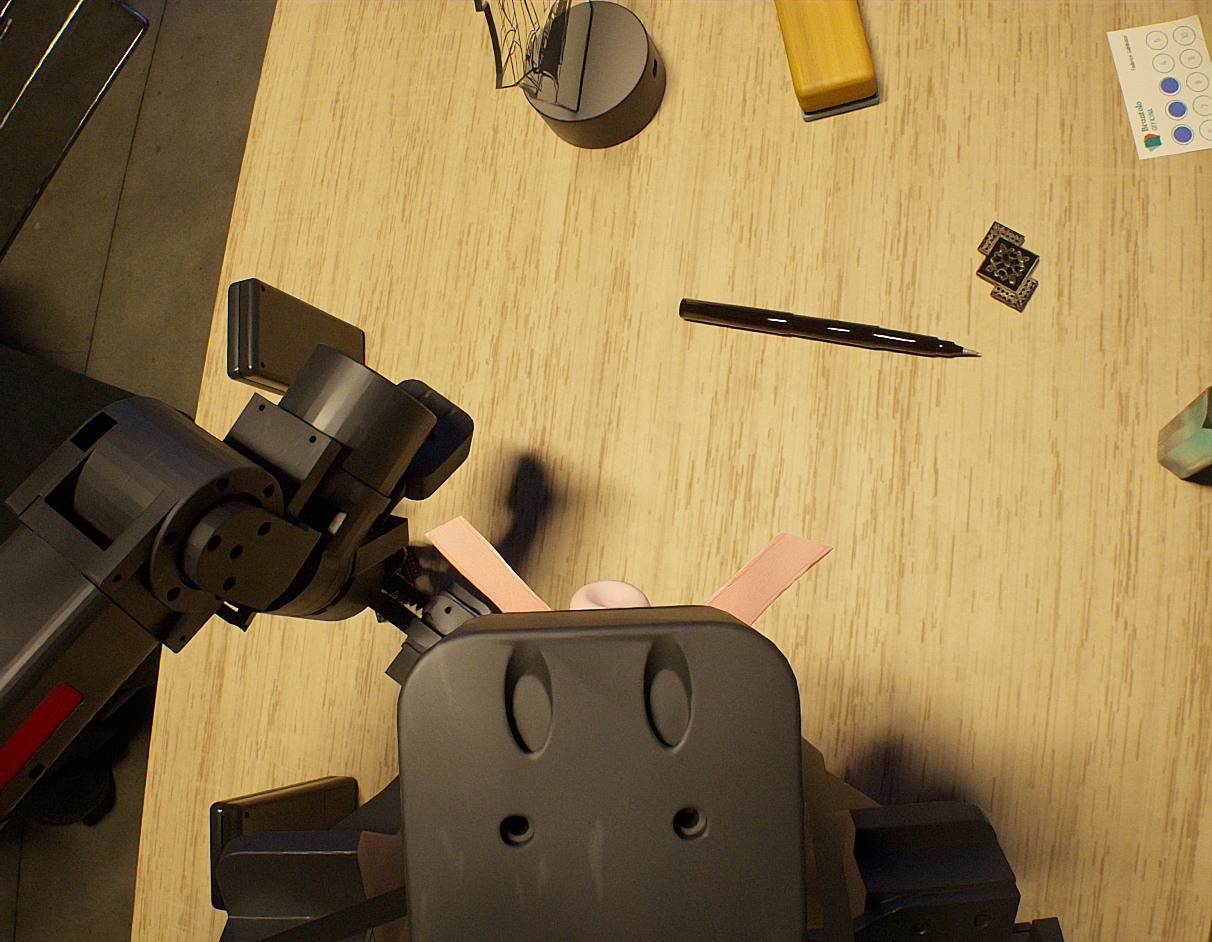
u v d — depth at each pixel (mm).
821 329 568
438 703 113
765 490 578
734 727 114
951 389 551
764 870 113
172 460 334
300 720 656
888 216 577
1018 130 559
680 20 639
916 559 545
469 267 663
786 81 609
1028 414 536
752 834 113
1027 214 551
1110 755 497
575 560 609
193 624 359
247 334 565
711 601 234
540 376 634
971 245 559
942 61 579
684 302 597
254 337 565
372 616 649
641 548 597
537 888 112
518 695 115
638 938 112
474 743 113
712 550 583
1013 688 518
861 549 555
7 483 1280
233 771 668
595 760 113
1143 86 537
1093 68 549
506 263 654
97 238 2088
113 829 1852
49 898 1885
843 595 555
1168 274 521
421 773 113
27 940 1892
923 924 177
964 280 557
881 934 176
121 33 2097
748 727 114
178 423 354
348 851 181
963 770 520
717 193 613
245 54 2025
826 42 566
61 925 1867
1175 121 529
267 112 743
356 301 688
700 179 618
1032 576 523
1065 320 536
